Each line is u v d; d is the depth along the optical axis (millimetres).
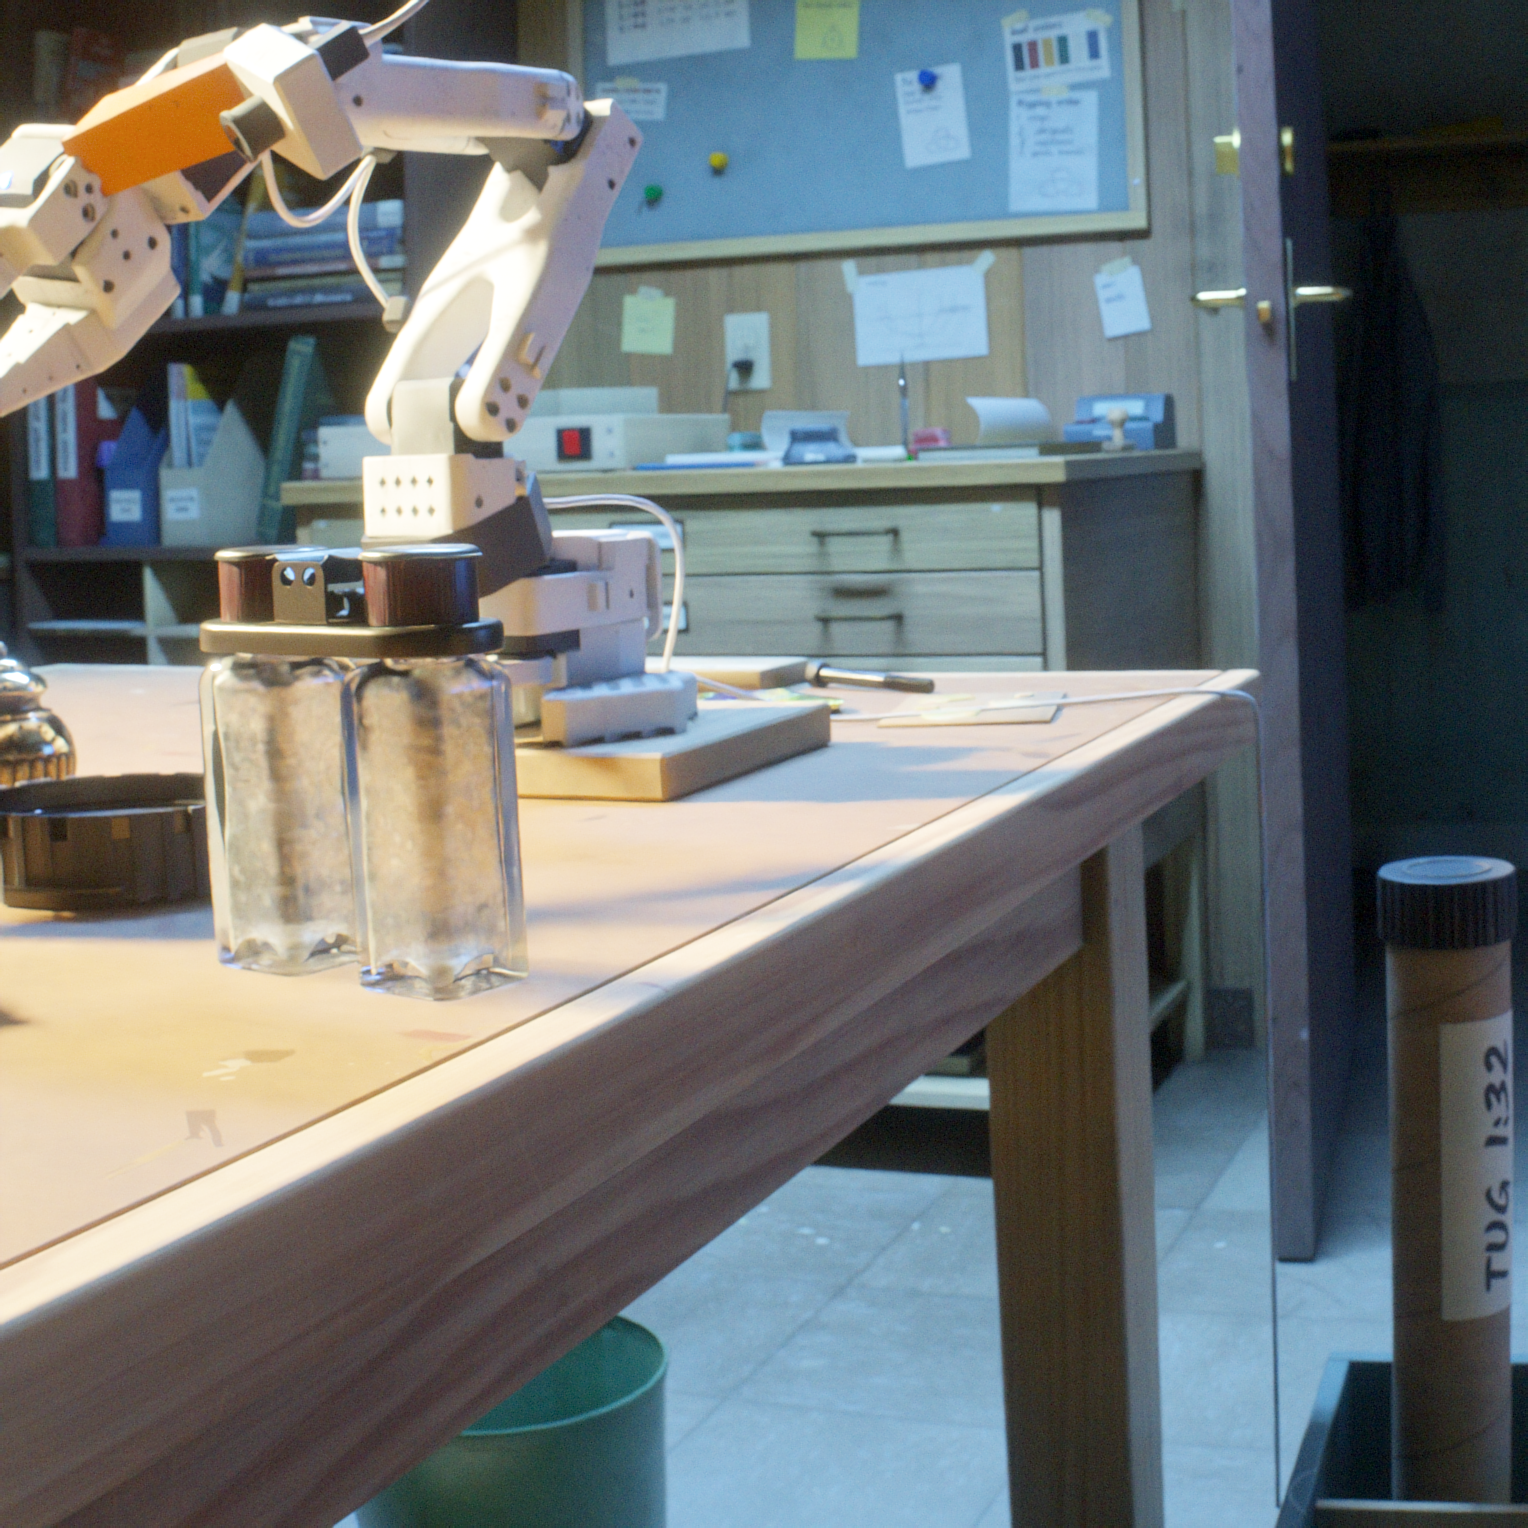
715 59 3360
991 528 2519
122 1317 296
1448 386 4366
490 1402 502
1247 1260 2277
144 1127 367
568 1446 1289
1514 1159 2558
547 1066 422
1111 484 2718
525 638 783
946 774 790
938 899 642
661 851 648
